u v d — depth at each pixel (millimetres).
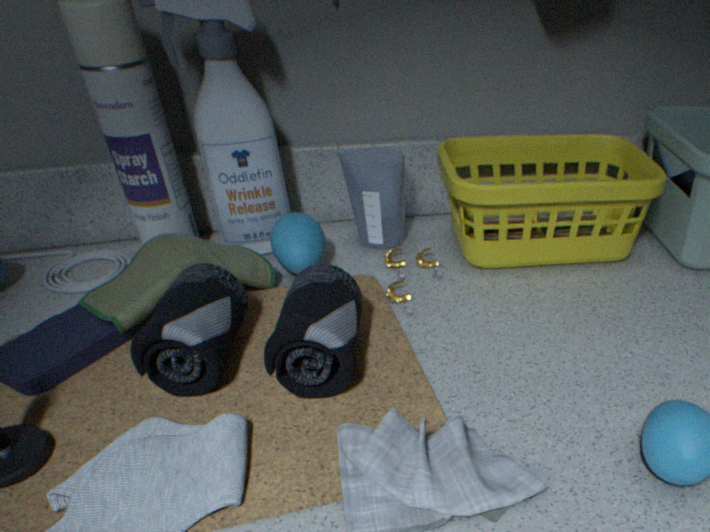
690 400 552
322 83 666
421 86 688
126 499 441
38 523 433
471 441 493
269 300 633
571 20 664
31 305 630
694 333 624
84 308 587
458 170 747
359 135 715
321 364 505
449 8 635
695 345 610
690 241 689
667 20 680
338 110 690
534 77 703
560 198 625
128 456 456
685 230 685
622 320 634
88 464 448
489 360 580
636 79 724
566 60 695
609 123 758
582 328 621
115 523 431
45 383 525
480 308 639
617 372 575
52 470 468
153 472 456
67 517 430
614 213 760
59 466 471
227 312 534
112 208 696
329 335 485
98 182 672
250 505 450
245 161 623
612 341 608
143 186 615
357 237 739
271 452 487
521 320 627
